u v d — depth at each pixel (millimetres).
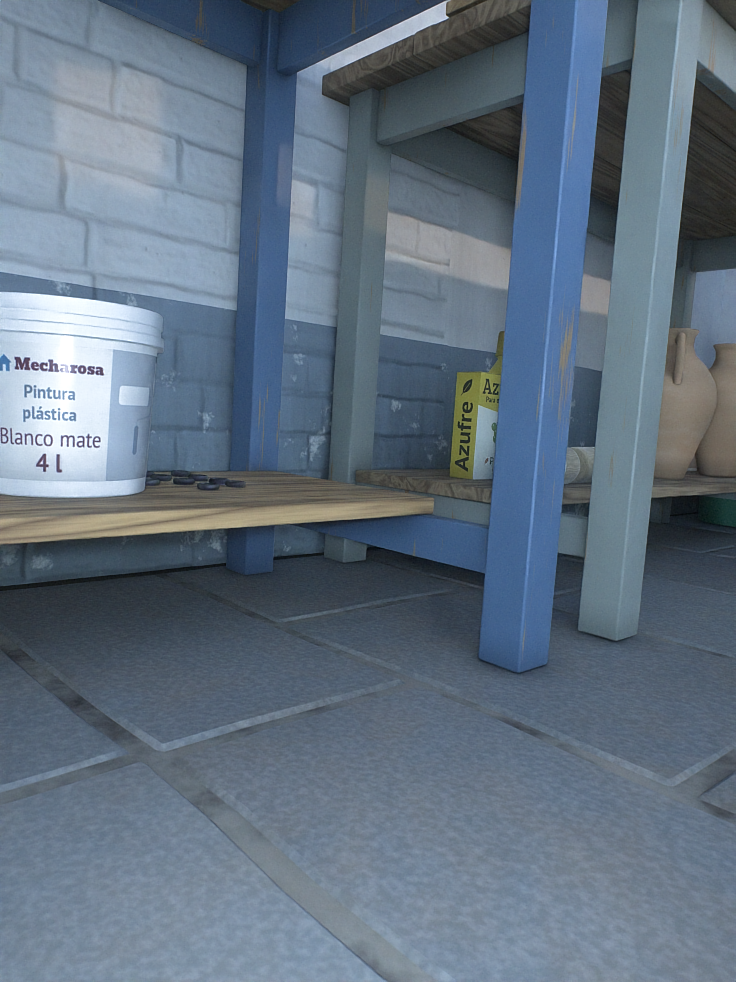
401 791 517
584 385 1901
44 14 936
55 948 350
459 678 749
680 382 1461
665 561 1506
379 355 1402
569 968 360
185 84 1075
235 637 839
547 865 442
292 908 389
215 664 747
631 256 879
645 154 863
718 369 1705
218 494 802
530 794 524
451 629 926
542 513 763
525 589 761
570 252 739
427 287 1466
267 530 1161
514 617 771
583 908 405
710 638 957
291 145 1104
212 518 693
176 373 1118
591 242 1840
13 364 671
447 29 1032
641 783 559
